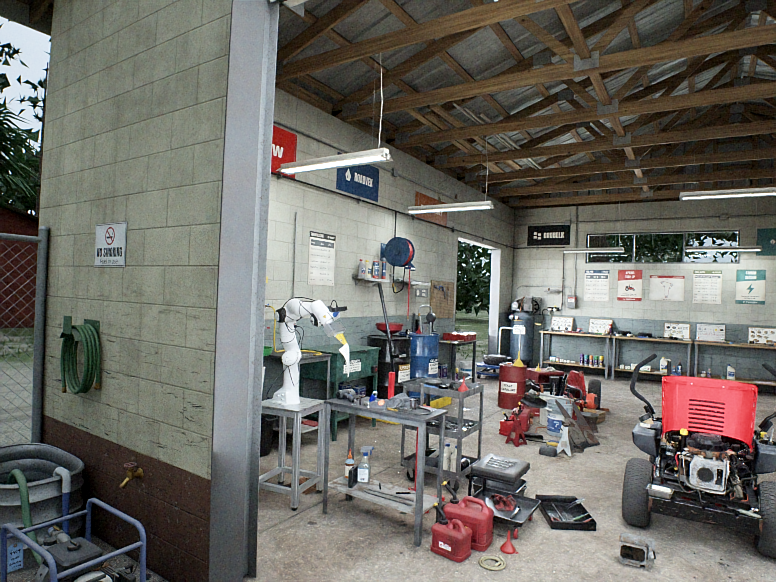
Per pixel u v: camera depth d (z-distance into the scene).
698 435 3.113
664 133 6.184
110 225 2.841
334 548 2.885
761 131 5.621
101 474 2.841
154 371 2.565
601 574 2.683
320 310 3.156
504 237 10.838
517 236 11.316
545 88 6.790
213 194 2.339
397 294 7.103
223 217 2.313
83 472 2.958
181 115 2.500
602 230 10.320
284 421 3.829
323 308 3.166
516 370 6.755
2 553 2.086
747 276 8.906
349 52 4.336
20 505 2.457
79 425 2.995
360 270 6.123
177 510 2.434
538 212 11.064
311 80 5.419
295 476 3.365
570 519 3.367
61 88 3.266
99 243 2.905
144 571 2.140
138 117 2.721
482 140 6.886
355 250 6.219
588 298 10.433
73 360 2.977
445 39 5.188
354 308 6.236
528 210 11.189
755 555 2.900
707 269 9.265
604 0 5.250
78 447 2.997
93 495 2.888
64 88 3.241
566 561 2.817
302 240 5.393
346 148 6.001
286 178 5.150
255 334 2.583
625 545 2.805
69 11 3.252
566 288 10.692
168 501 2.476
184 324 2.434
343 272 6.025
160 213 2.573
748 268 8.905
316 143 5.537
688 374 8.872
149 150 2.649
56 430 3.164
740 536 3.149
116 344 2.777
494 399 7.392
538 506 3.350
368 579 2.577
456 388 4.081
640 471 3.240
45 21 3.744
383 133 6.968
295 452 3.368
